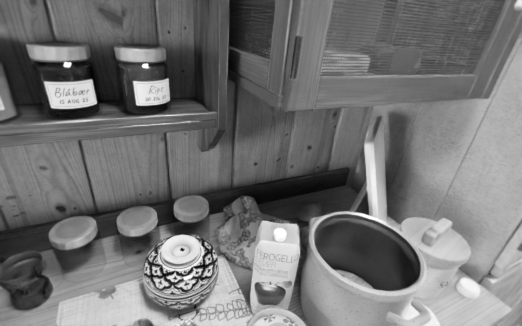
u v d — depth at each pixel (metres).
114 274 0.593
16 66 0.478
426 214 0.776
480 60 0.494
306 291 0.499
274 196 0.865
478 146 0.637
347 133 0.902
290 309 0.551
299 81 0.347
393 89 0.426
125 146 0.620
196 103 0.583
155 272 0.492
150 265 0.505
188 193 0.749
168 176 0.712
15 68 0.479
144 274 0.504
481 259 0.664
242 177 0.803
